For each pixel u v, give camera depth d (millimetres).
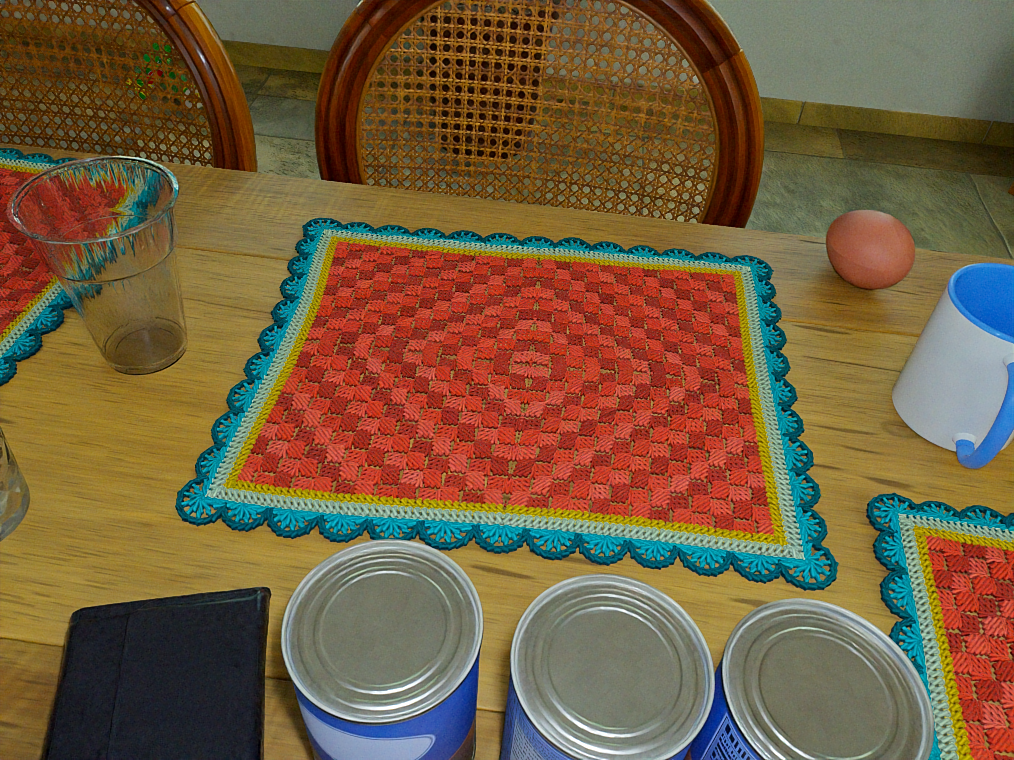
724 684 303
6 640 419
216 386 554
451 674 303
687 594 458
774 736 293
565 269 665
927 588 463
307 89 2558
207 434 523
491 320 611
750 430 543
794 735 293
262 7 2532
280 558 461
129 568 452
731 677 308
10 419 524
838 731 295
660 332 613
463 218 710
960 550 483
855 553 484
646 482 509
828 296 658
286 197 719
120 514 477
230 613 400
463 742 345
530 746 305
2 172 718
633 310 628
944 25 2319
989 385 502
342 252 661
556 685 302
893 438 551
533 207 728
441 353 588
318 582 327
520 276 656
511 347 592
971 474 532
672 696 301
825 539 490
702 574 467
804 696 304
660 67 771
